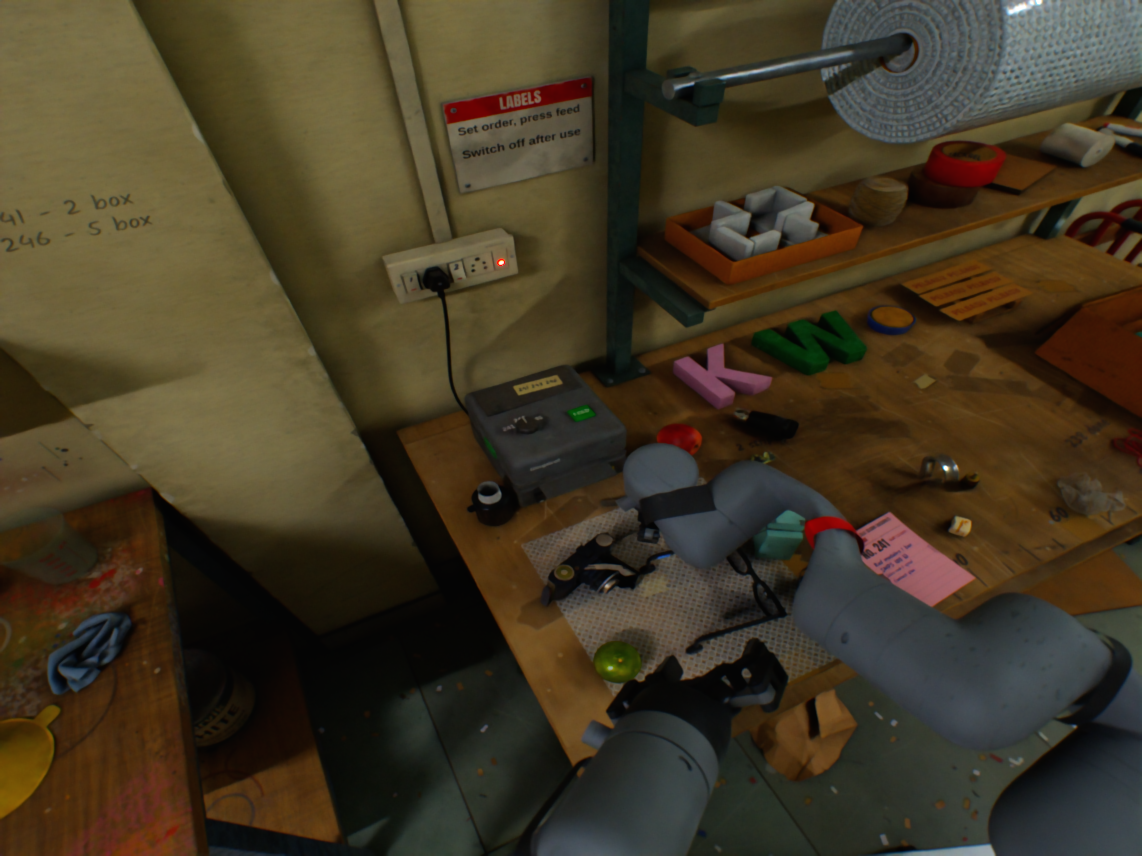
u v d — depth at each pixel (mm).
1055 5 746
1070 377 1286
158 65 628
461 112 859
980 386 1279
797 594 566
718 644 923
